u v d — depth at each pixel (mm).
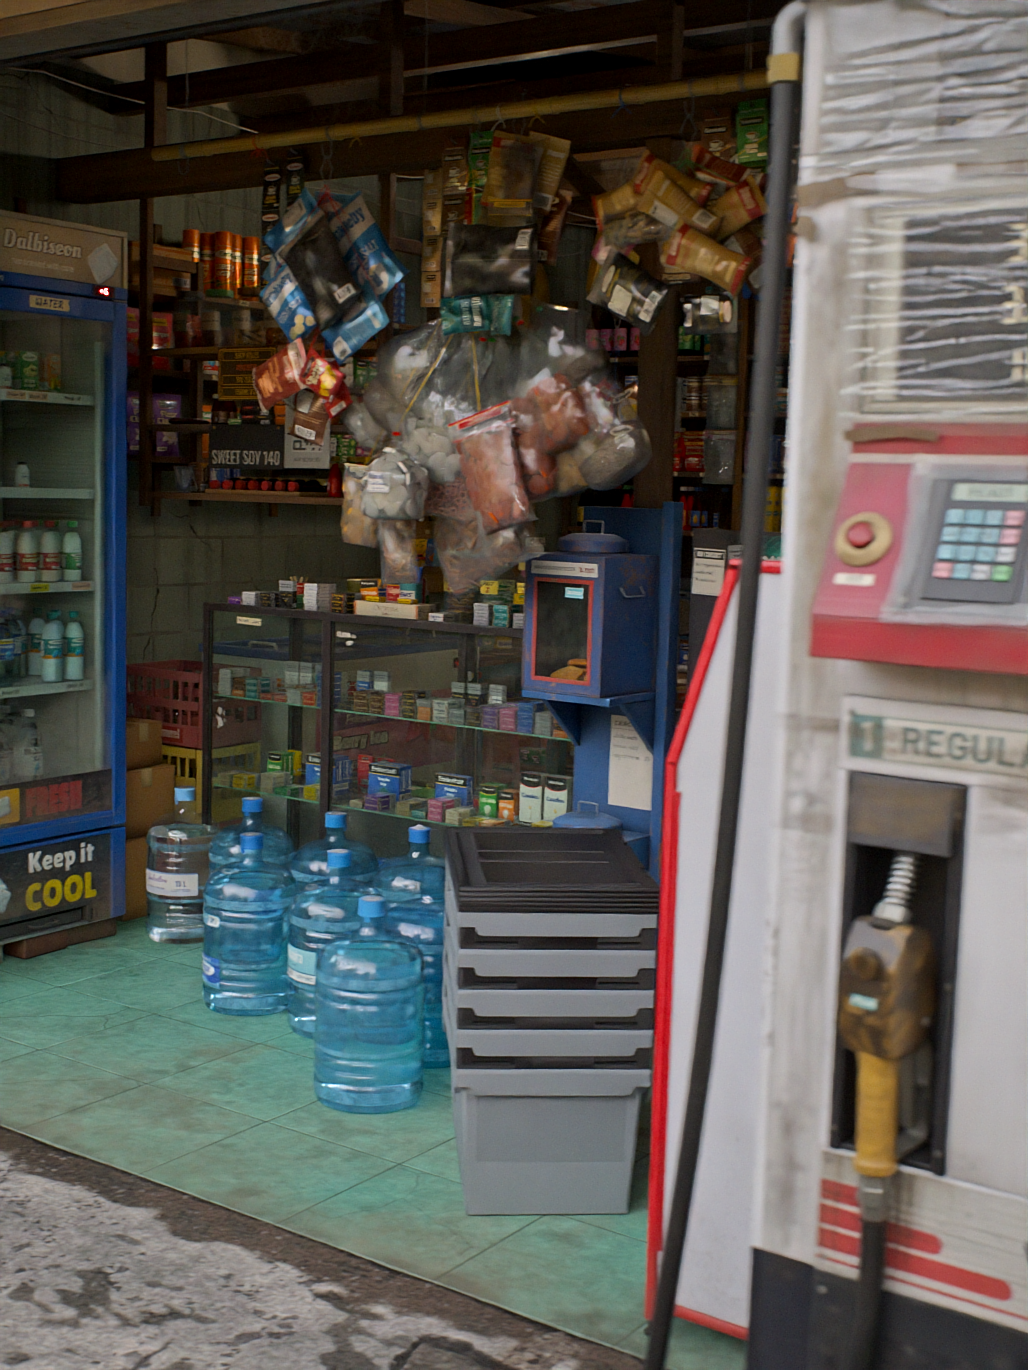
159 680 6513
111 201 5907
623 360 8291
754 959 2877
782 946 1918
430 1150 3873
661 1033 2986
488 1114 3494
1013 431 1703
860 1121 1822
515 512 4219
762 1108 1949
